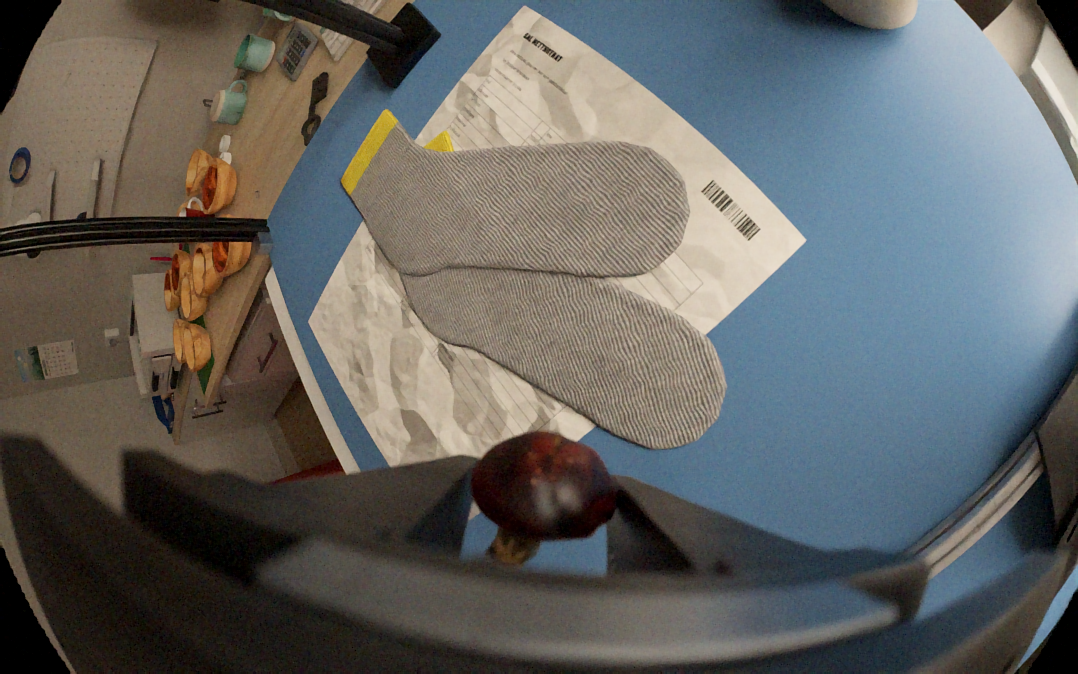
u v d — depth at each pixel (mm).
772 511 209
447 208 283
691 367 223
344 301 354
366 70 325
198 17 634
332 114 350
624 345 239
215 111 757
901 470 172
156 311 1140
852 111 168
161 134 845
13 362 692
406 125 304
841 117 172
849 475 187
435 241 290
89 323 1085
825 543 194
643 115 222
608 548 102
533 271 261
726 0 188
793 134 186
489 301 278
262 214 763
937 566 142
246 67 715
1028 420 126
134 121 723
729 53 194
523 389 276
